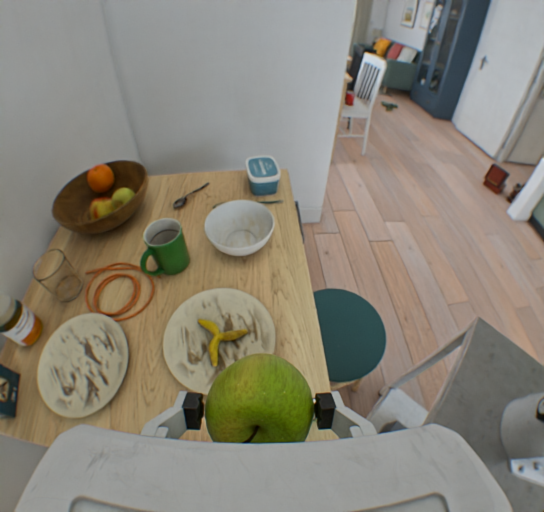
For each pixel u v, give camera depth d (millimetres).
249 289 530
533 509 257
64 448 82
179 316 467
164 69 973
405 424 853
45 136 571
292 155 1384
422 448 97
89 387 373
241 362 161
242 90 1096
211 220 579
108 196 684
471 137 2977
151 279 528
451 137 2993
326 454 99
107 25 776
